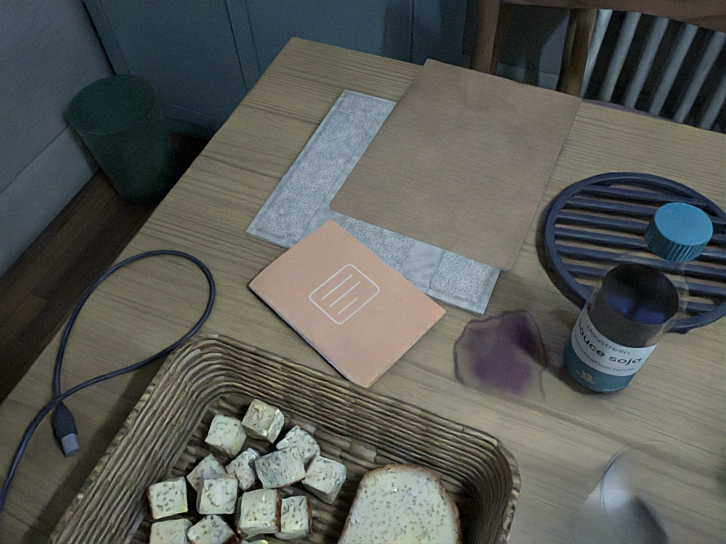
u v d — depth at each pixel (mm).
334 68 749
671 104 1570
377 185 627
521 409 488
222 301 558
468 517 435
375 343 517
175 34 1447
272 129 689
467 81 723
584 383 476
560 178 630
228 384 486
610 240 561
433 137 664
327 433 473
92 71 1619
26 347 1400
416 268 566
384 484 427
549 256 554
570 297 547
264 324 542
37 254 1557
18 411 503
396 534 408
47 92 1504
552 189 622
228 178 648
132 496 429
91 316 554
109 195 1666
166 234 606
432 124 676
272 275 558
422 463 451
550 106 693
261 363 448
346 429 462
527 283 557
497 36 1124
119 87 1555
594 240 565
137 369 521
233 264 582
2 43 1351
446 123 676
